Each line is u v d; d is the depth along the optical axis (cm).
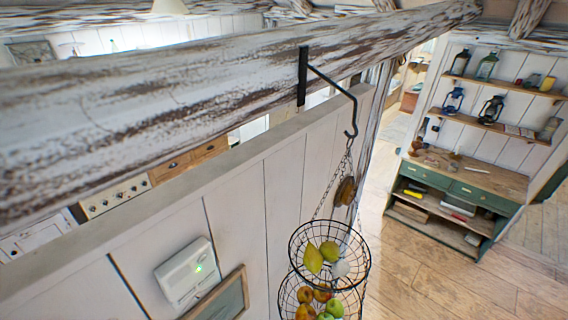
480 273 246.0
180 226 50.4
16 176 24.2
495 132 234.2
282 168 71.4
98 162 29.0
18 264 36.0
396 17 86.1
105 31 212.6
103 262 40.7
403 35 88.3
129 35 226.6
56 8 177.6
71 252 37.7
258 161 60.8
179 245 52.3
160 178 247.4
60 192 27.8
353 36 66.0
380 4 205.6
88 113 27.8
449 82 240.3
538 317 214.3
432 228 280.1
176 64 35.8
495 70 215.3
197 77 36.8
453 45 226.2
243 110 43.7
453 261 256.2
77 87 28.1
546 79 191.0
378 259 256.8
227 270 70.3
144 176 222.6
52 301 37.0
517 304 222.8
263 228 76.5
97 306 43.1
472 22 207.7
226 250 66.1
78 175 28.2
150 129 32.2
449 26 134.5
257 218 71.6
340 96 90.5
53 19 176.7
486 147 243.9
